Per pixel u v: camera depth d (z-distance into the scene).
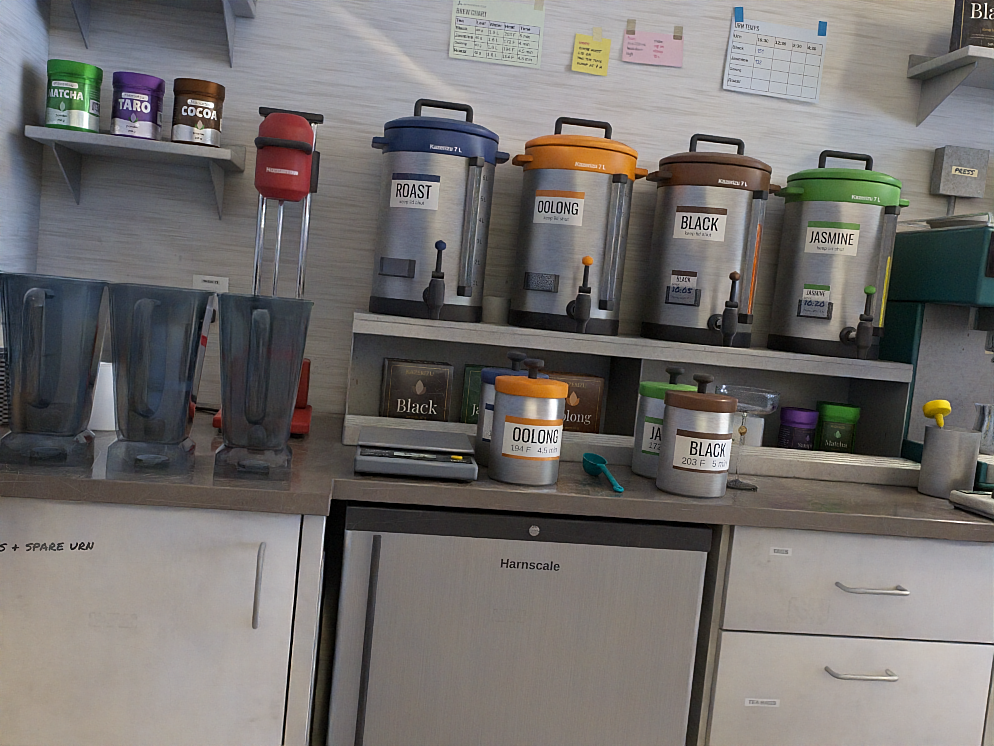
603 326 1.844
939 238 1.911
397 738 1.417
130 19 1.884
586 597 1.437
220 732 1.291
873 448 2.031
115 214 1.914
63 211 1.900
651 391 1.601
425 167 1.758
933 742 1.554
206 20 1.903
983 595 1.542
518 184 2.020
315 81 1.943
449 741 1.429
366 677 1.357
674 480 1.485
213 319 1.943
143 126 1.791
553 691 1.444
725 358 1.861
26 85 1.769
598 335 1.823
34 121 1.825
